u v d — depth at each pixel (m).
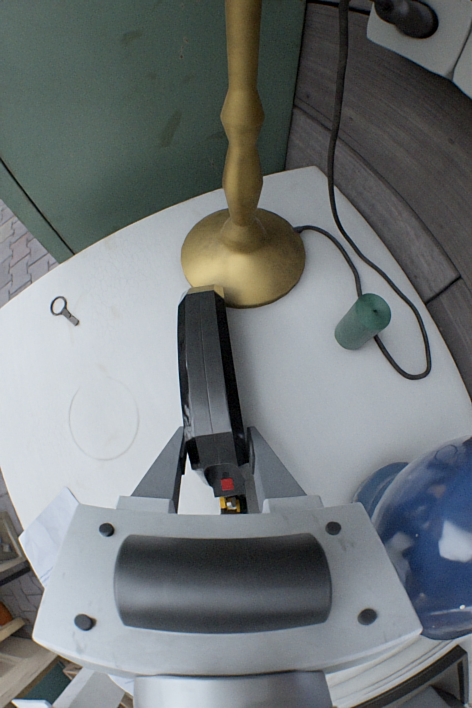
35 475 0.235
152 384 0.259
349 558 0.081
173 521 0.096
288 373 0.263
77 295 0.278
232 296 0.265
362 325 0.211
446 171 0.161
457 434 0.251
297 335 0.271
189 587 0.059
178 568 0.063
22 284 1.067
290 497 0.123
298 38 0.153
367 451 0.248
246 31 0.060
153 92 0.190
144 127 0.234
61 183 0.244
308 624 0.057
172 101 0.213
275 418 0.254
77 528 0.083
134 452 0.245
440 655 0.142
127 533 0.087
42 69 0.086
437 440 0.250
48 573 0.207
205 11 0.096
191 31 0.121
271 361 0.265
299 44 0.164
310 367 0.264
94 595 0.059
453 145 0.135
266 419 0.254
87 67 0.116
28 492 0.230
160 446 0.247
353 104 0.196
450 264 0.226
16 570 0.769
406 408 0.257
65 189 0.256
